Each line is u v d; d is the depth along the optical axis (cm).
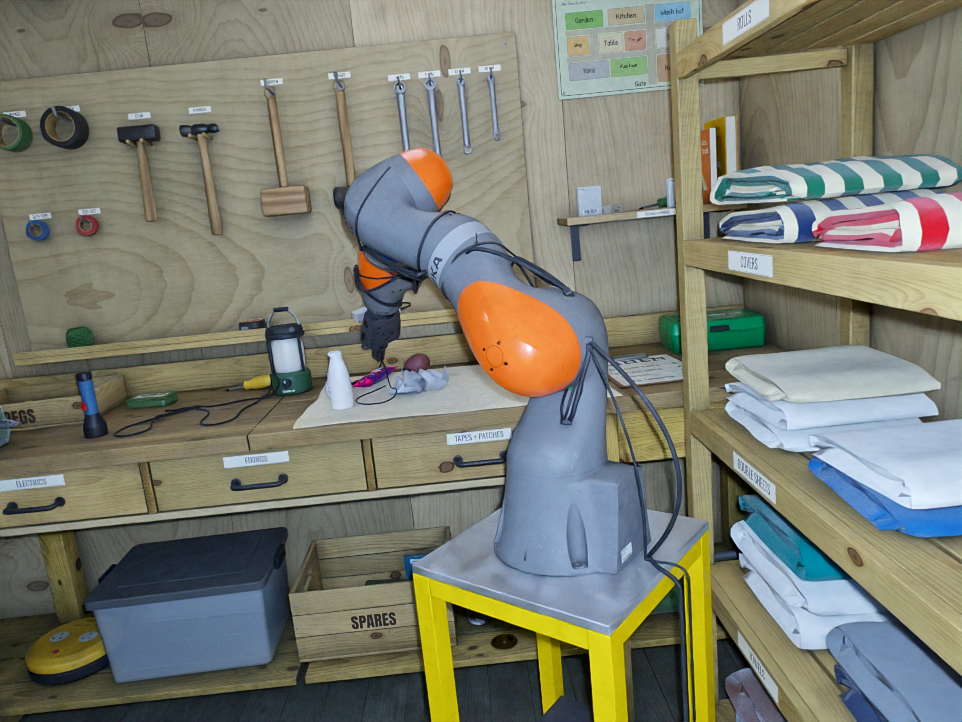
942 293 68.2
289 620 208.7
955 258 72.6
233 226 205.0
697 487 154.7
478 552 122.9
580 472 112.5
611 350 210.7
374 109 199.9
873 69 138.6
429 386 184.7
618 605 102.5
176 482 164.1
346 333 213.7
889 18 117.0
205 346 202.2
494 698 198.5
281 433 158.9
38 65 196.0
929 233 80.2
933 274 69.2
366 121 200.5
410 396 179.1
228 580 183.7
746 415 139.0
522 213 207.0
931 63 123.1
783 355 136.7
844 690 115.5
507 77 199.4
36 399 207.5
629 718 179.9
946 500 85.6
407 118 200.7
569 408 115.7
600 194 191.7
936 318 128.6
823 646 124.0
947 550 86.1
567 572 111.6
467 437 164.2
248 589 181.4
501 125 201.9
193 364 211.8
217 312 209.8
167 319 209.7
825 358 133.2
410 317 202.4
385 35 197.4
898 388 117.1
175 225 204.4
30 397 207.2
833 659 122.8
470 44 197.3
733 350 194.8
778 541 132.4
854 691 111.0
